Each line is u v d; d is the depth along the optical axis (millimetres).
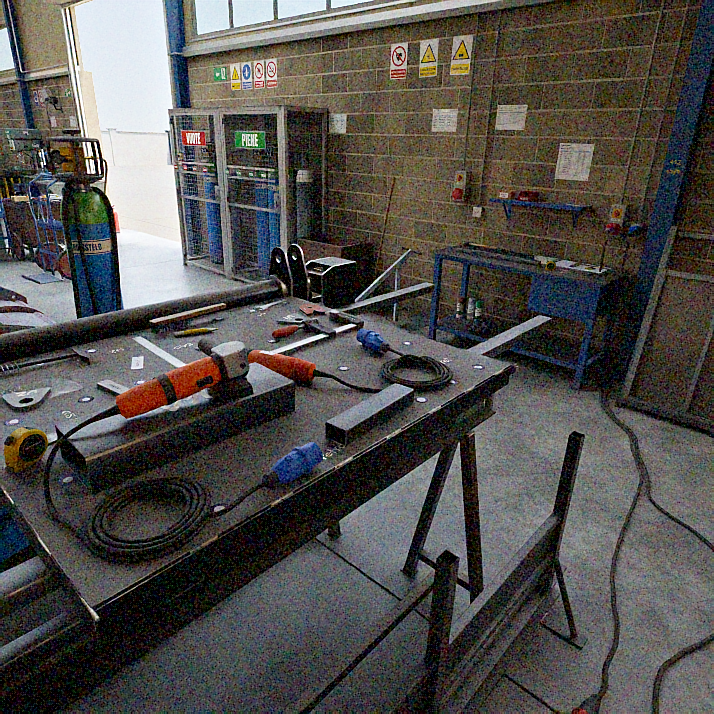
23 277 6655
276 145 6224
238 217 7086
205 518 867
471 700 1736
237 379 1126
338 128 5725
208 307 1835
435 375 1449
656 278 3608
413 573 2244
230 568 1211
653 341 3633
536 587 2013
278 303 2043
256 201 6605
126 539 805
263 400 1150
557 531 1879
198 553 825
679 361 3538
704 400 3457
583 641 1952
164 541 805
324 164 5940
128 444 947
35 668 862
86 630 919
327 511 1415
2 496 973
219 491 948
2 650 847
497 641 1795
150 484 934
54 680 948
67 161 2225
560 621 2032
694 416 3466
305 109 5536
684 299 3497
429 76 4827
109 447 928
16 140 10923
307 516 1374
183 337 1671
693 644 1947
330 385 1372
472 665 1680
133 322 1713
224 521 874
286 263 2119
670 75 3575
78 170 2212
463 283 5026
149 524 862
